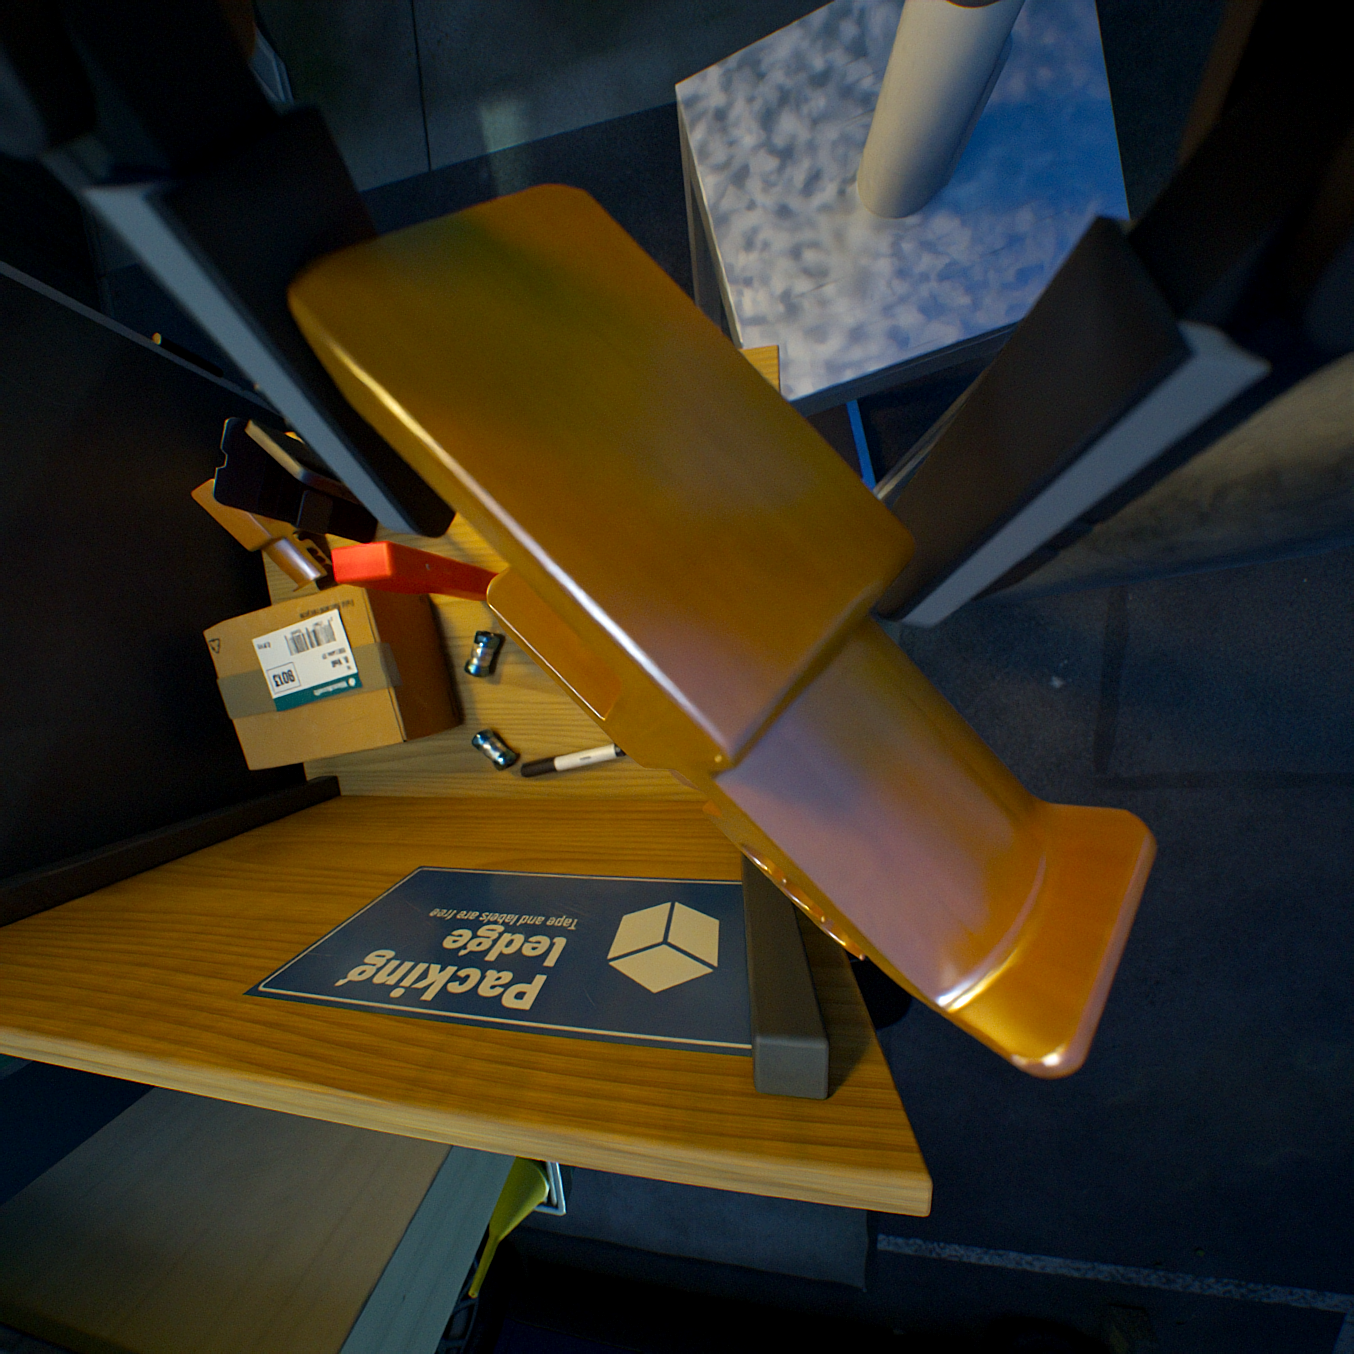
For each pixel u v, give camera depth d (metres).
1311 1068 1.231
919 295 0.401
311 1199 0.343
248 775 0.482
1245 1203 1.339
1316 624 1.043
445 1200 0.368
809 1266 1.679
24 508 0.323
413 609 0.426
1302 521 0.261
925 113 0.311
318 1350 0.262
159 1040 0.176
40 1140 0.451
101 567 0.366
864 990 1.284
